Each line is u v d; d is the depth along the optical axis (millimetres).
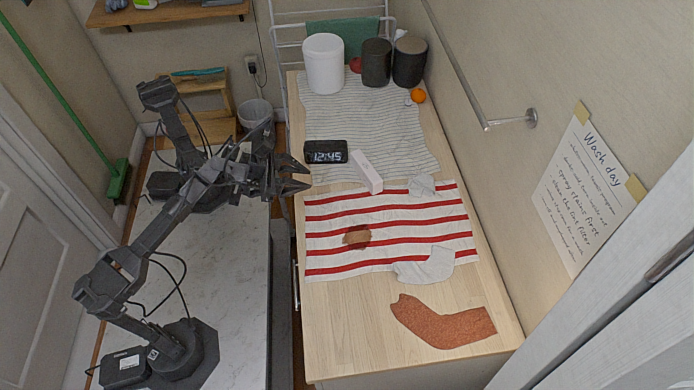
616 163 658
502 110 1044
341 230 1281
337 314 1117
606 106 670
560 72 782
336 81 1648
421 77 1675
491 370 1201
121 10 2016
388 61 1606
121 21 1955
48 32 1899
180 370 1076
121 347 1181
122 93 2531
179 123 1139
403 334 1079
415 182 1363
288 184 934
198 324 1208
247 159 1118
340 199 1355
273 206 2405
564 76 771
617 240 241
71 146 1966
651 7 560
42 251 1819
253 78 2578
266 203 1486
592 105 703
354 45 1881
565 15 745
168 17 1970
